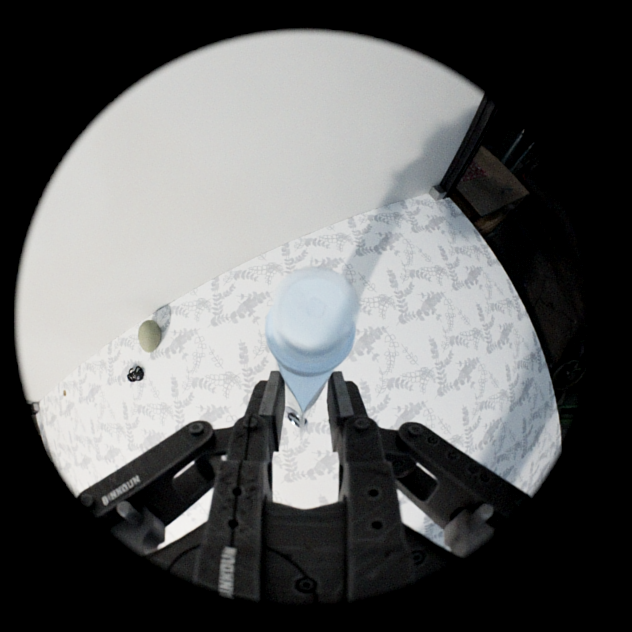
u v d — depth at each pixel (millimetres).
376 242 531
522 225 1420
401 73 183
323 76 180
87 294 305
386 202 553
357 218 554
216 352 468
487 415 401
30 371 294
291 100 208
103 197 191
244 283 510
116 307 394
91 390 442
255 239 468
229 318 488
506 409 399
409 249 525
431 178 512
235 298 501
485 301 481
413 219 553
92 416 421
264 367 457
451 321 470
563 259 1323
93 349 454
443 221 552
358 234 539
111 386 447
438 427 406
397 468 64
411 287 496
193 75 120
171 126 170
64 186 130
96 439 401
